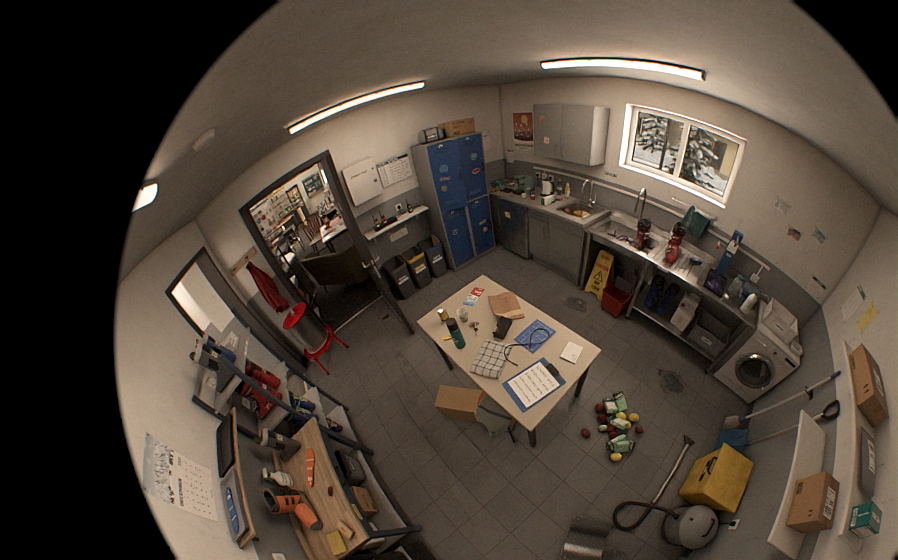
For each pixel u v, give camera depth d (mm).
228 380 575
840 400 605
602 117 1669
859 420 307
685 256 2058
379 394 2121
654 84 1173
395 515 1277
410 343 2509
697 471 1490
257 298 1437
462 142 2073
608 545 1334
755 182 1184
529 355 1532
